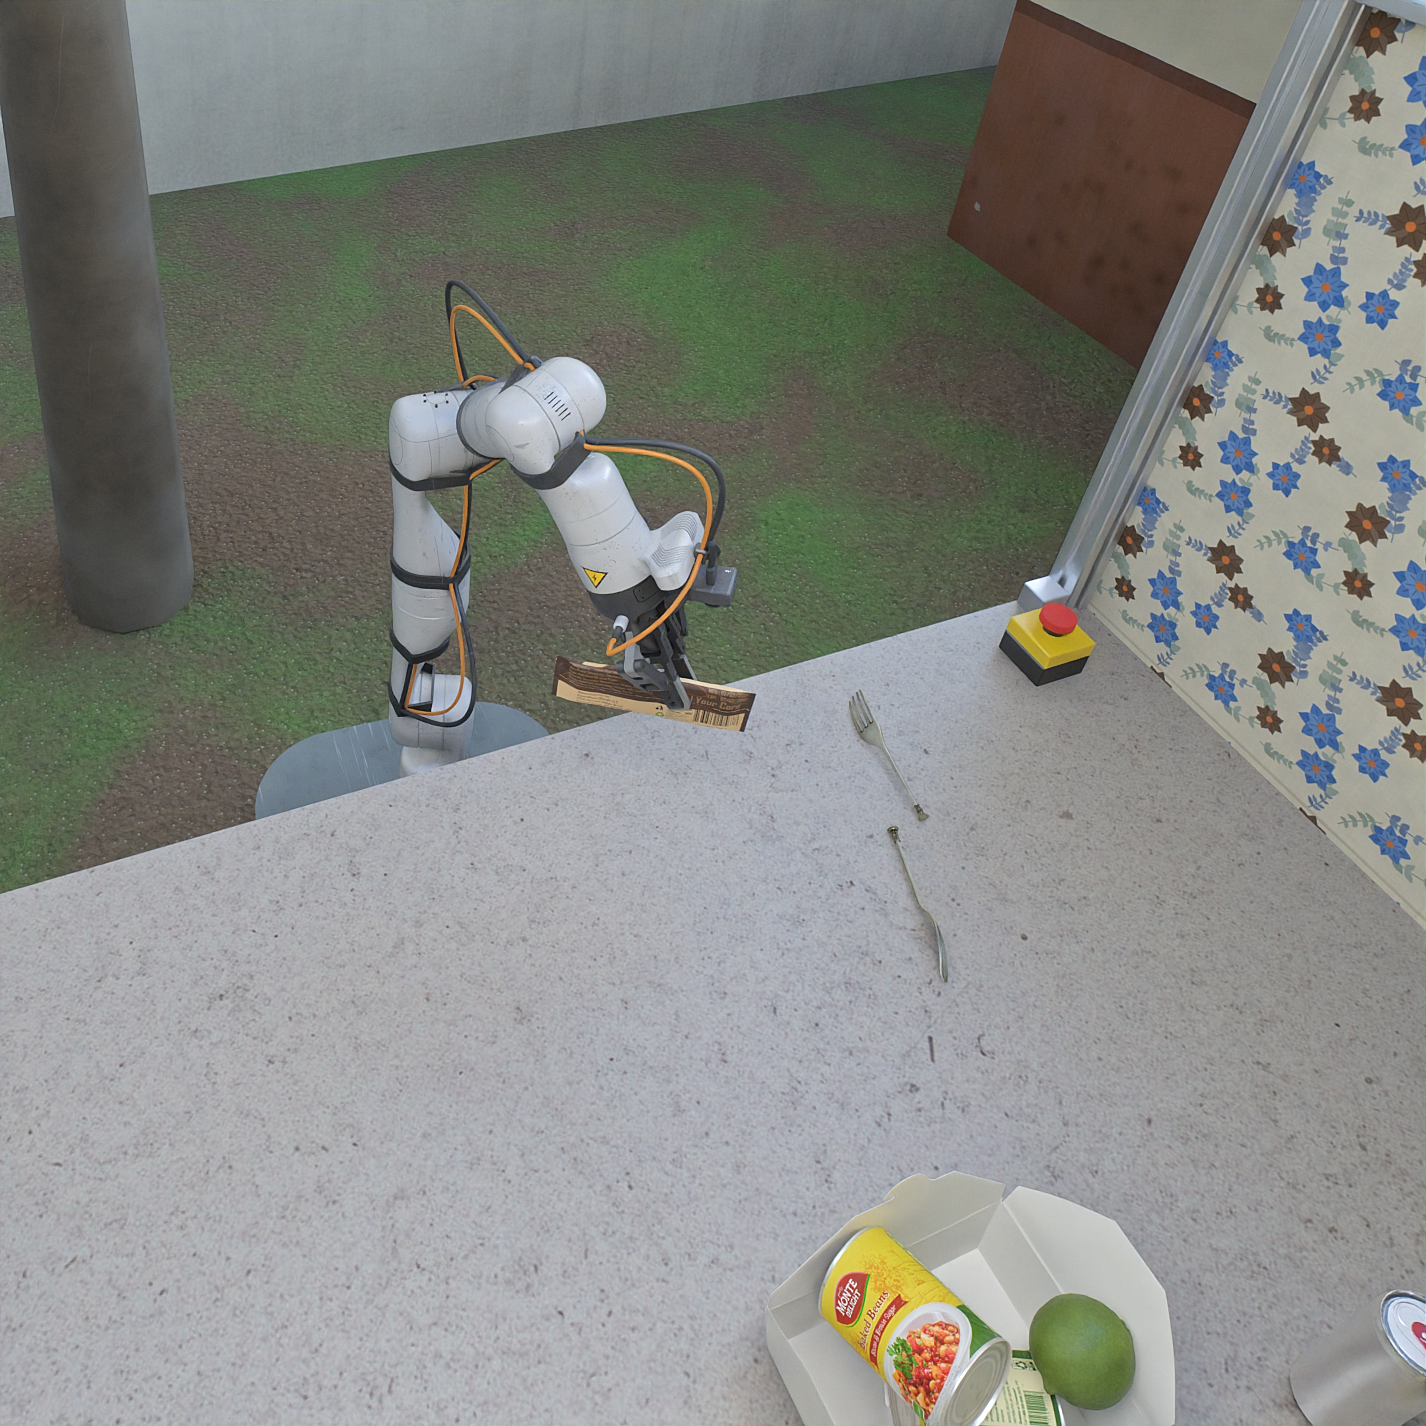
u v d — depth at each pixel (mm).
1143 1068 1125
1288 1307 979
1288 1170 1059
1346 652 1261
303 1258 993
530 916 1231
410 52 3979
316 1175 1041
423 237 3746
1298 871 1288
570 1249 1002
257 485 2824
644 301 3481
